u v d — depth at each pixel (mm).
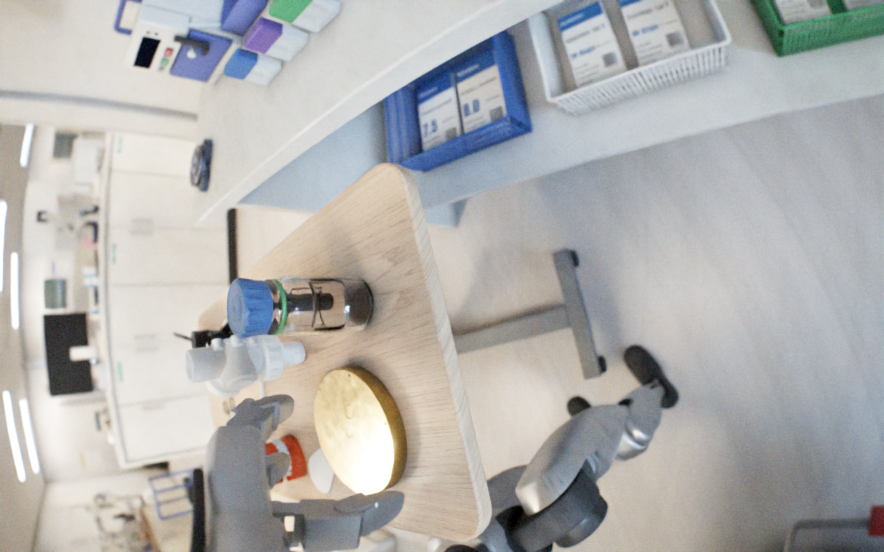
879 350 526
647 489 933
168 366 2359
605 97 687
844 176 586
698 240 866
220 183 646
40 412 5031
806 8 393
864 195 552
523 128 865
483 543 421
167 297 2419
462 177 995
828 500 570
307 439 529
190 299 2541
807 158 651
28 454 4116
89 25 667
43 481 4703
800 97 458
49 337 2091
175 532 3273
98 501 2875
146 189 2364
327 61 406
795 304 691
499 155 917
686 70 564
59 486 4796
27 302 5145
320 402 463
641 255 975
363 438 406
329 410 450
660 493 905
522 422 1232
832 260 622
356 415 413
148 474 6011
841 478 557
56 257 5656
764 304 747
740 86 536
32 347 5121
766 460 711
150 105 1113
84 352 2284
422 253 373
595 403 1062
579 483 434
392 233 397
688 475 856
